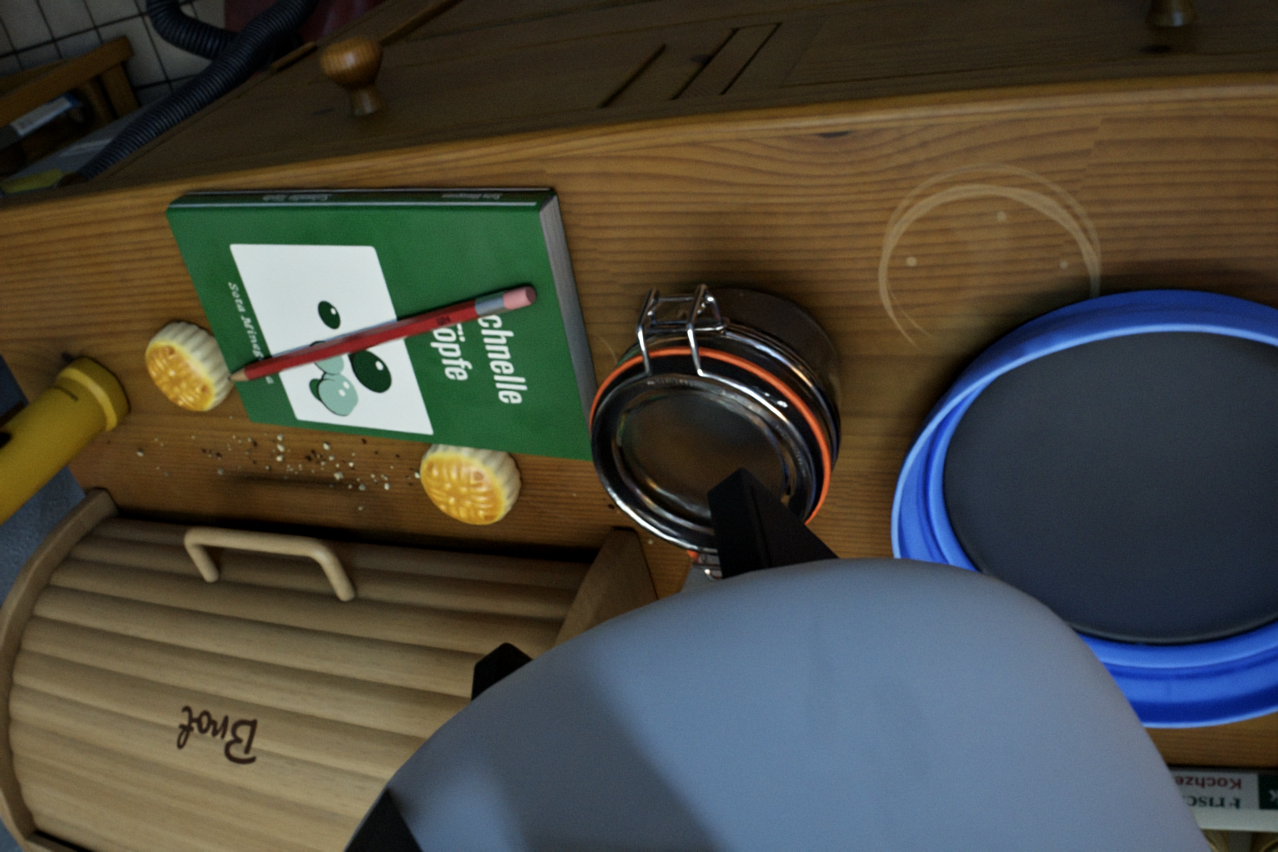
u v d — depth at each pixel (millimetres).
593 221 385
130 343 522
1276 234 303
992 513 395
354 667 466
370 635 476
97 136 1354
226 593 520
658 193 369
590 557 493
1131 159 306
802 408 328
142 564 559
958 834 52
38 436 502
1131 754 61
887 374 381
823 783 56
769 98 348
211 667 494
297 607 499
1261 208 300
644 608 77
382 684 457
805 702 61
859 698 61
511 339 410
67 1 1513
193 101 948
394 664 460
